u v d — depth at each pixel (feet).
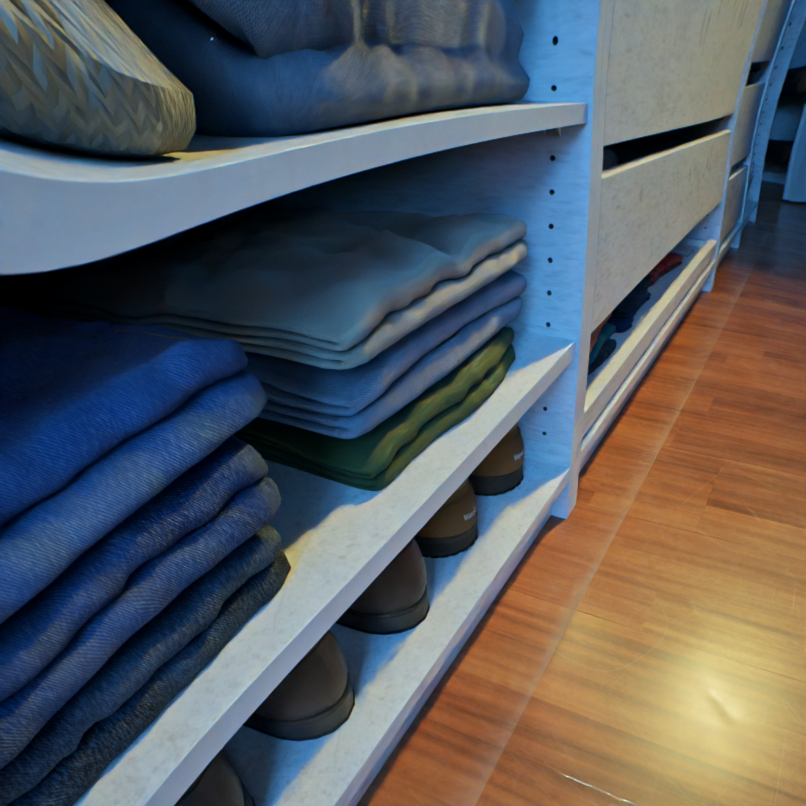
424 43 1.046
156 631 0.903
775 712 1.857
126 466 0.742
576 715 1.851
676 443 3.018
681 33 2.116
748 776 1.701
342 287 1.170
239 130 0.915
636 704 1.880
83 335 0.907
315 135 0.871
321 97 0.846
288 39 0.810
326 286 1.202
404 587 1.632
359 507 1.356
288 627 1.091
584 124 1.575
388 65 0.954
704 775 1.706
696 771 1.715
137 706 0.891
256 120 0.871
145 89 0.611
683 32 2.136
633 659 2.011
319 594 1.152
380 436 1.377
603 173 1.889
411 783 1.693
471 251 1.405
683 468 2.853
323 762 1.455
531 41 1.482
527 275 1.965
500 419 1.648
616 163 3.229
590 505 2.647
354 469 1.358
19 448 0.623
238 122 0.891
